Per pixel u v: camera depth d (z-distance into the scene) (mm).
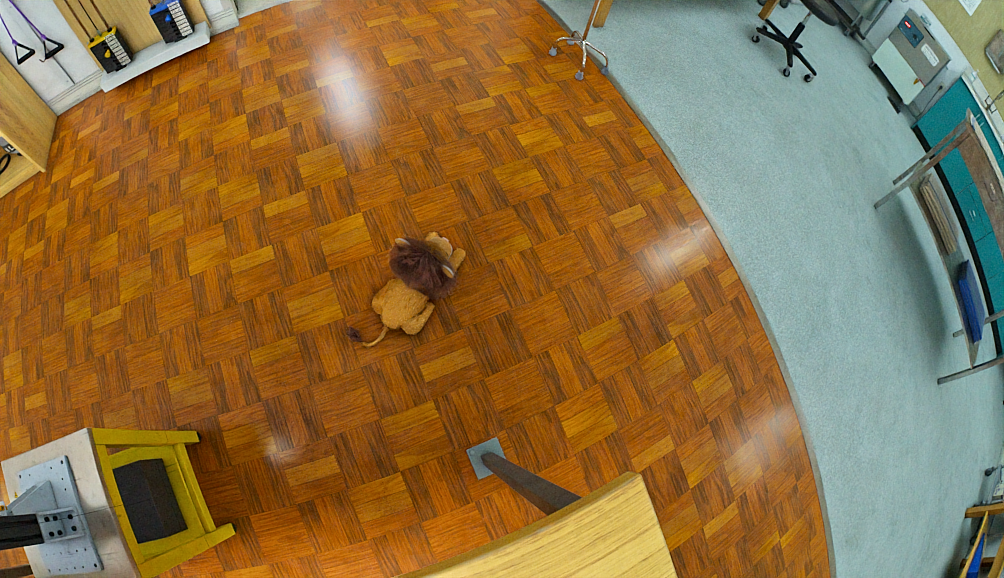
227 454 972
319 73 1510
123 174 1345
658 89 1500
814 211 1275
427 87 1467
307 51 1569
